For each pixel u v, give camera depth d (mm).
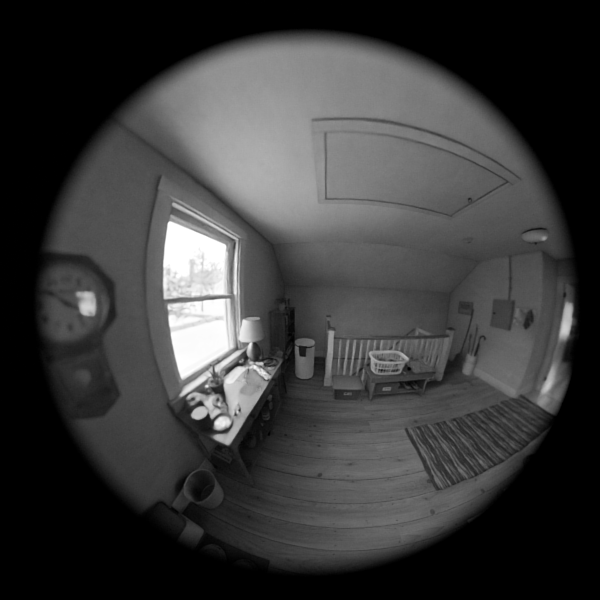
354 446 906
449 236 1105
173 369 551
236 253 1226
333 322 2872
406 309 2598
